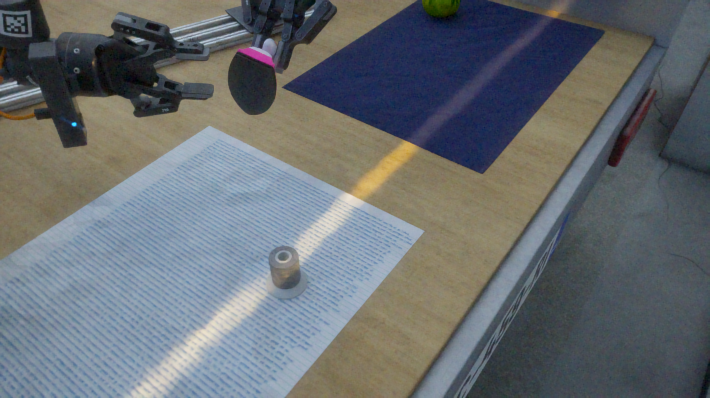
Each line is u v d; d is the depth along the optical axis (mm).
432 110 974
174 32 1167
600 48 1146
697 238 1547
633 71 1088
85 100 1005
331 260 716
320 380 590
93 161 872
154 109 676
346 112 971
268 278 687
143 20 607
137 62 620
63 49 602
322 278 694
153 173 849
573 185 851
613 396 1198
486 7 1298
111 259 719
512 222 767
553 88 1028
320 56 1125
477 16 1261
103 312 657
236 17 1205
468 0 1328
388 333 634
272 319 648
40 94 992
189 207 792
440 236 747
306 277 690
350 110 975
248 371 598
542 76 1060
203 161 871
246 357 611
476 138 912
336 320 647
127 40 622
